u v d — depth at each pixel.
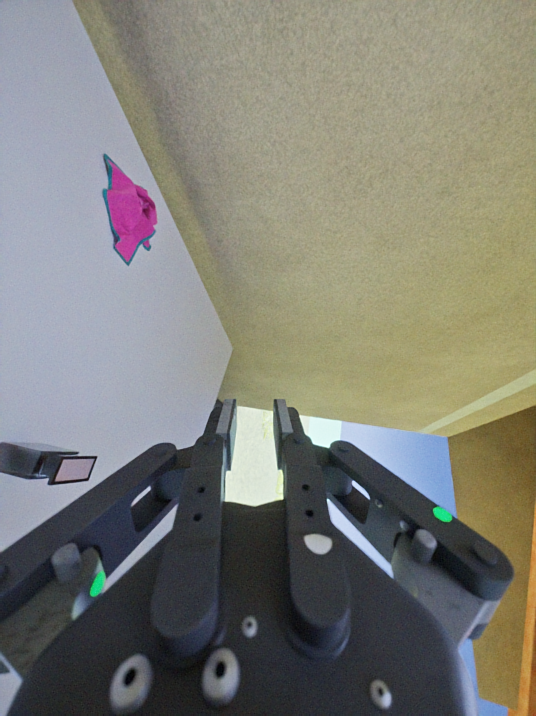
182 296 0.826
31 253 0.400
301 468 0.082
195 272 0.889
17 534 0.421
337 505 0.099
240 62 0.543
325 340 1.488
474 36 0.457
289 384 2.260
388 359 1.547
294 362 1.834
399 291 1.041
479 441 2.757
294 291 1.160
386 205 0.750
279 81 0.558
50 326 0.439
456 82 0.511
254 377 2.267
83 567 0.063
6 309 0.376
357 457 0.095
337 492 0.100
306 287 1.122
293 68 0.536
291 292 1.170
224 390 2.816
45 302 0.428
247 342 1.693
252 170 0.733
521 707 1.910
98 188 0.500
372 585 0.055
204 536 0.059
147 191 0.590
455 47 0.472
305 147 0.659
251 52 0.527
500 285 0.923
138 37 0.537
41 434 0.443
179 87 0.598
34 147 0.389
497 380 1.527
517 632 2.057
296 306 1.255
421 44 0.477
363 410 2.529
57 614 0.054
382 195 0.727
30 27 0.367
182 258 0.804
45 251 0.419
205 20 0.499
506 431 2.765
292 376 2.079
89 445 0.541
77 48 0.433
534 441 2.681
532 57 0.465
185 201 0.860
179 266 0.792
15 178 0.370
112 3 0.501
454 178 0.658
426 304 1.078
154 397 0.739
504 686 1.934
